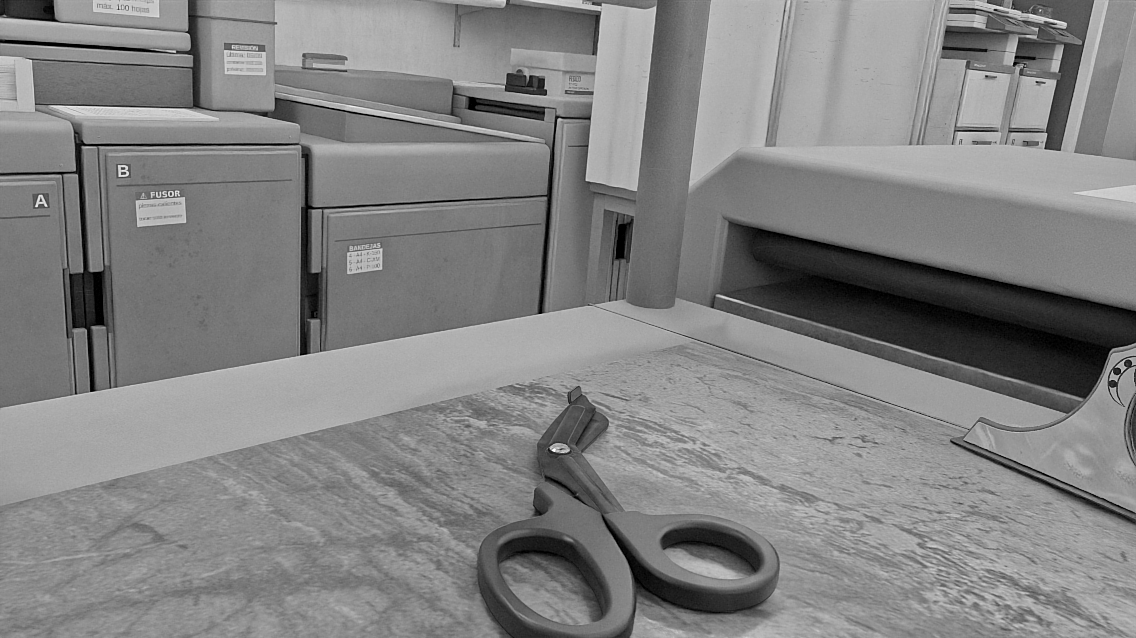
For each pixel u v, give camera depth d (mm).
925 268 564
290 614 251
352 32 3684
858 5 3074
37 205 1873
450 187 2591
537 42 4353
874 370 510
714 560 298
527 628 243
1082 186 553
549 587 275
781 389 464
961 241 520
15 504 295
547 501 311
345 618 252
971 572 304
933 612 279
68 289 1957
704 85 2499
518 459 359
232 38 2351
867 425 426
